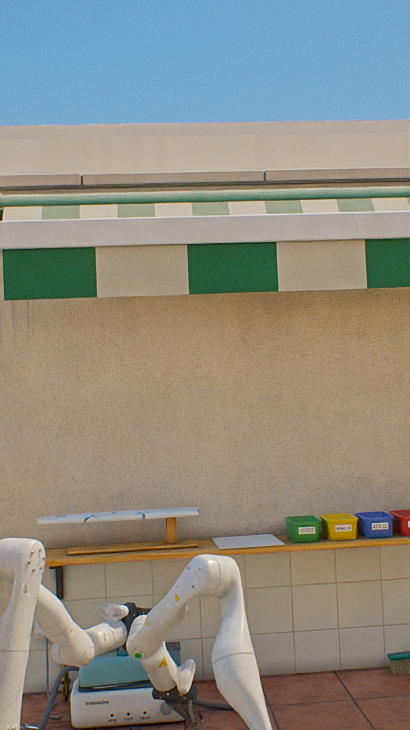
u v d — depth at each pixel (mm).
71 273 2531
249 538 2691
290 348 2796
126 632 2185
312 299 2810
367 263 2611
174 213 2597
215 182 2781
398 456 2811
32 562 1872
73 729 2342
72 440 2720
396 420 2816
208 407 2763
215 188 2799
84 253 2537
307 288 2591
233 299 2787
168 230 2548
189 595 1888
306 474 2781
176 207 2618
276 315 2797
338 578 2767
